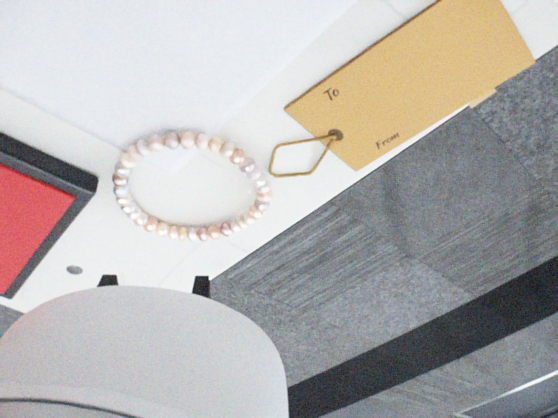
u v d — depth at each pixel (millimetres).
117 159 223
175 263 284
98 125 208
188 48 186
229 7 175
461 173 1570
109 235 261
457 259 1923
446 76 202
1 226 230
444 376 2794
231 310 127
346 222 1699
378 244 1805
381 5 179
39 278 284
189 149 223
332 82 201
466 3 178
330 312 2129
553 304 2291
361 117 215
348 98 207
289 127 219
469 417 3435
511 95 1353
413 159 1508
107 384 92
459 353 2578
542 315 2363
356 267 1899
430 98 210
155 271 288
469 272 2001
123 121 208
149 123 210
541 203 1717
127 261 279
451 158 1518
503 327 2408
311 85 204
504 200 1687
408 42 189
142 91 198
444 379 2829
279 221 264
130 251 272
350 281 1966
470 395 3091
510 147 1502
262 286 1939
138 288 123
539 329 2478
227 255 282
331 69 199
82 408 71
